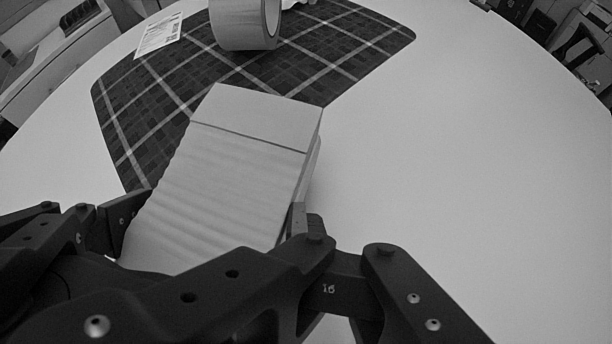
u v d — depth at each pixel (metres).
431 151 0.193
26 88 0.357
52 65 0.396
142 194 0.093
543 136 0.208
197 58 0.250
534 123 0.217
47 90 0.423
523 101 0.235
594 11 0.892
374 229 0.164
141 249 0.076
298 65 0.237
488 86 0.241
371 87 0.226
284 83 0.224
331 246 0.059
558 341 0.100
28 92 0.368
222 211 0.093
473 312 0.129
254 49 0.229
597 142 0.212
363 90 0.224
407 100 0.220
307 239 0.060
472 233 0.159
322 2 0.316
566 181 0.177
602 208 0.156
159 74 0.241
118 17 0.710
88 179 0.181
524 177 0.180
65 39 0.399
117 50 0.290
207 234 0.086
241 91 0.117
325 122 0.205
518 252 0.147
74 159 0.192
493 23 0.359
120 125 0.207
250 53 0.249
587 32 0.553
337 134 0.200
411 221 0.165
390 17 0.304
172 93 0.224
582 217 0.154
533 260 0.141
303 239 0.062
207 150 0.104
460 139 0.200
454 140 0.199
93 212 0.061
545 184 0.176
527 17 1.749
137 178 0.179
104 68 0.268
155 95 0.224
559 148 0.200
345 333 0.131
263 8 0.179
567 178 0.179
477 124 0.209
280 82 0.225
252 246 0.085
